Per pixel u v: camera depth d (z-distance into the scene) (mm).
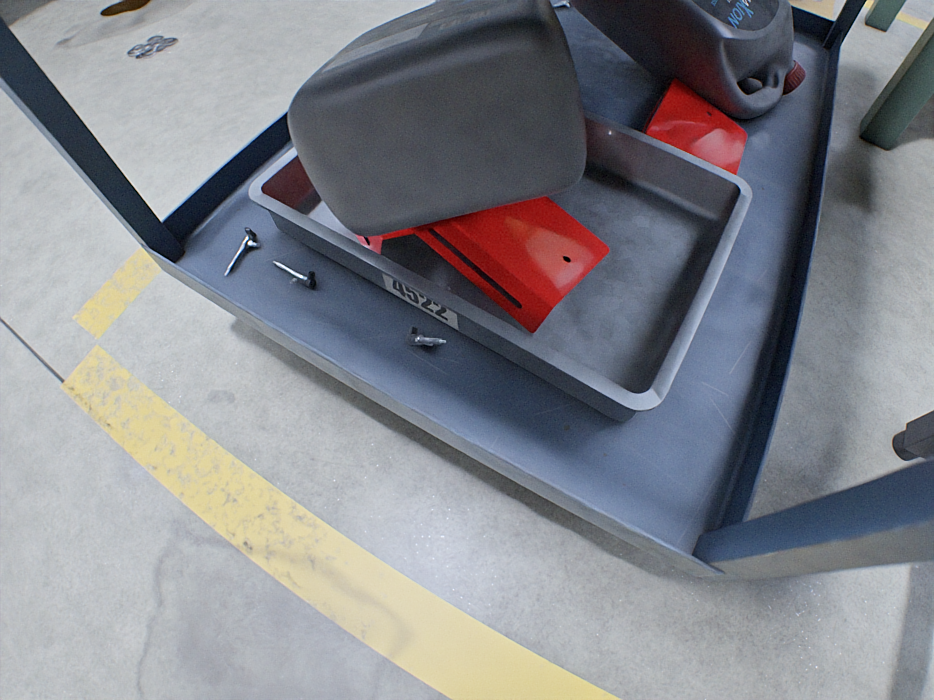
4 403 493
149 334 536
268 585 409
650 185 435
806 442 465
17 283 581
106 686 360
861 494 149
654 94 518
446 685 371
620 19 450
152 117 751
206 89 782
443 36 225
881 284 563
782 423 476
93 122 758
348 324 374
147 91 795
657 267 394
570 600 404
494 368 355
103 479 452
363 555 423
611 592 406
